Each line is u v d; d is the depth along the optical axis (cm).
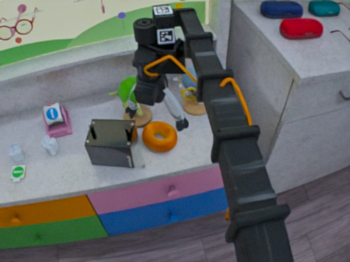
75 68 97.1
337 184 122.5
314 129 83.7
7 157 93.5
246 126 31.4
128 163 83.2
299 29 69.5
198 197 101.9
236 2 89.1
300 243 108.3
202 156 85.2
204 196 102.3
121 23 87.1
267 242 23.1
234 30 96.4
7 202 82.3
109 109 101.9
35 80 97.6
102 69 99.5
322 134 87.4
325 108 76.1
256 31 79.9
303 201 121.2
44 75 96.8
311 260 101.6
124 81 88.0
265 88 84.2
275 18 80.1
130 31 89.8
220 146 32.1
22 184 85.9
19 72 86.3
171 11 49.3
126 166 85.2
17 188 85.1
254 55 86.2
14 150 89.7
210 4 84.3
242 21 87.8
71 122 100.1
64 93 104.4
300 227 113.2
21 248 124.0
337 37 73.0
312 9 80.5
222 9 79.2
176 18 52.9
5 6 74.7
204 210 112.4
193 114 95.2
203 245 116.9
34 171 88.6
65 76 98.8
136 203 96.7
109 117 99.5
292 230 113.2
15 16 78.0
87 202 91.0
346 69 63.0
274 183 107.9
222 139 31.3
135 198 93.9
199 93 40.1
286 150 89.7
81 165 88.2
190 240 119.3
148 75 55.0
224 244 115.6
